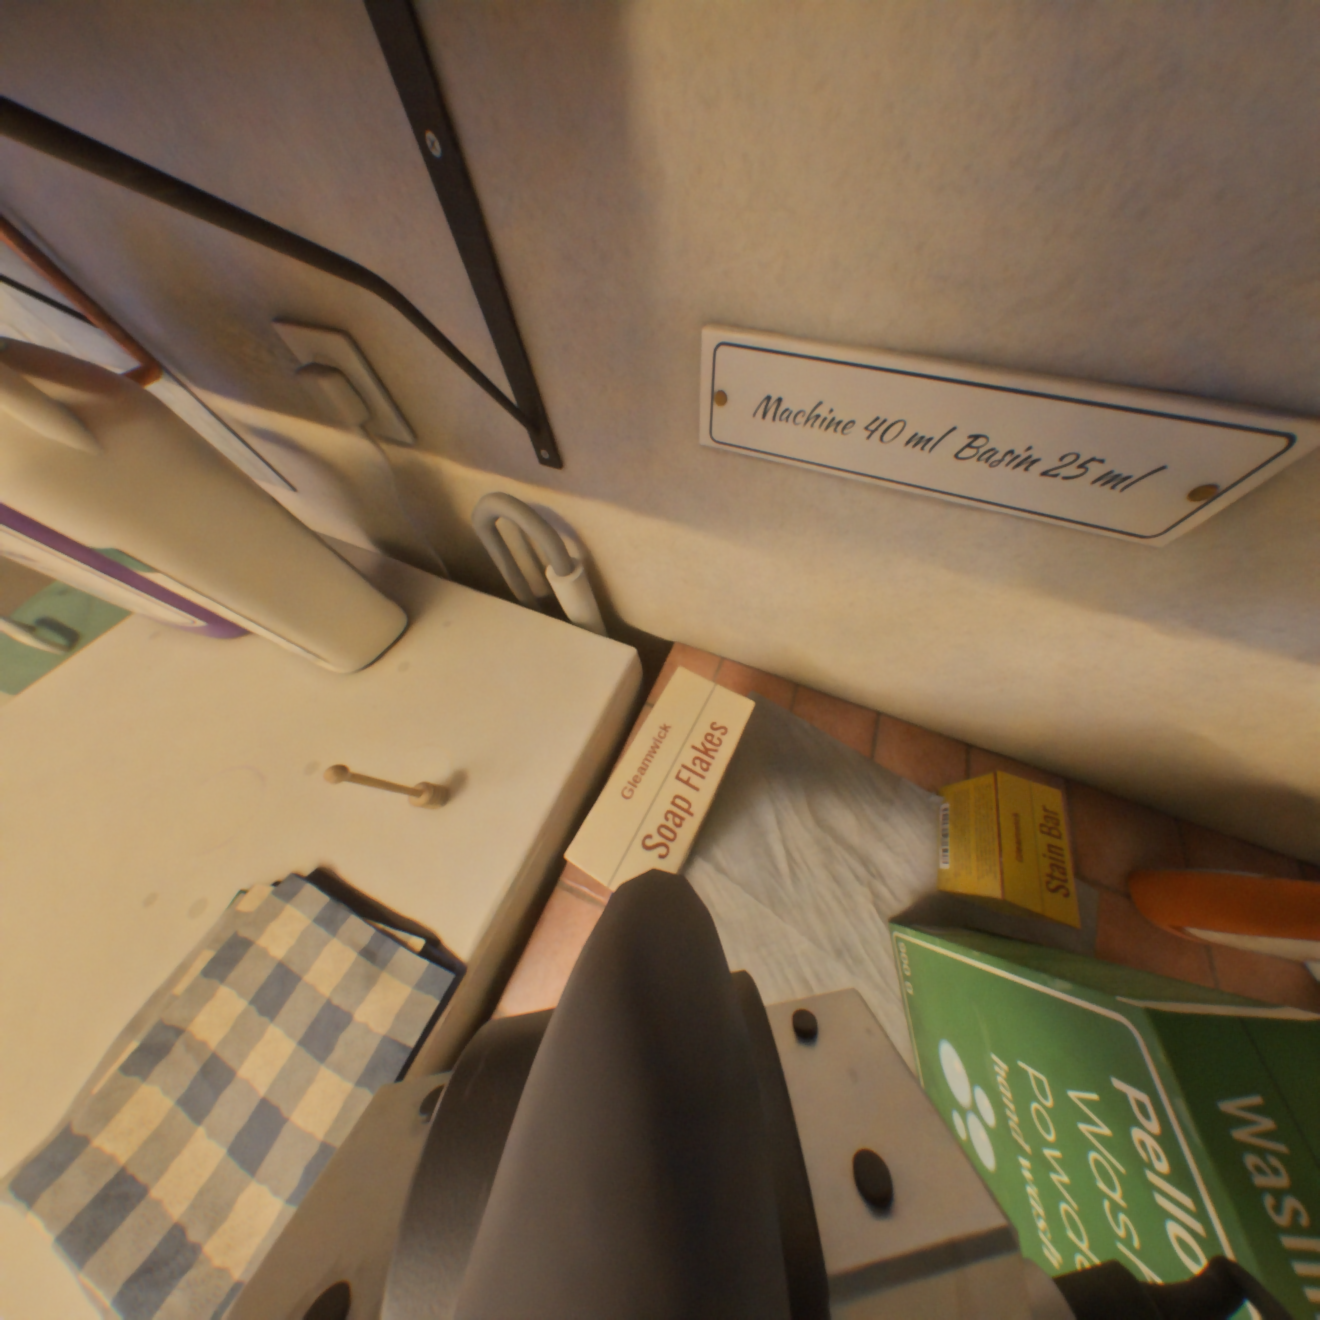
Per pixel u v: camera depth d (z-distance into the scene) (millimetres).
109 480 206
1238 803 318
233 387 408
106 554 228
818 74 120
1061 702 303
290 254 137
